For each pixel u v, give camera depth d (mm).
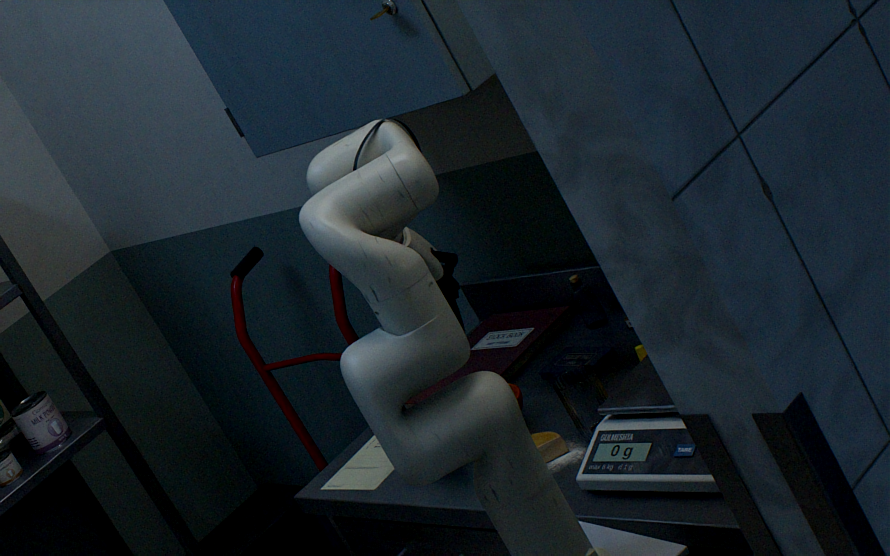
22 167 3800
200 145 3287
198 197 3422
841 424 1160
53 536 3748
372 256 1705
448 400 1745
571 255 2606
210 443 4016
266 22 2346
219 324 3703
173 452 3954
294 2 2267
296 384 3592
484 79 2132
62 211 3848
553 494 1767
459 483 2284
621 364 2346
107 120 3525
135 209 3677
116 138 3543
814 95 1182
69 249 3849
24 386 3746
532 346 2570
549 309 2660
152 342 3952
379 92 2242
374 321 3184
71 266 3847
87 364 3844
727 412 1169
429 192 1740
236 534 3785
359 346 1745
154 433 3929
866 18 1228
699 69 1112
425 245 2252
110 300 3897
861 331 1185
